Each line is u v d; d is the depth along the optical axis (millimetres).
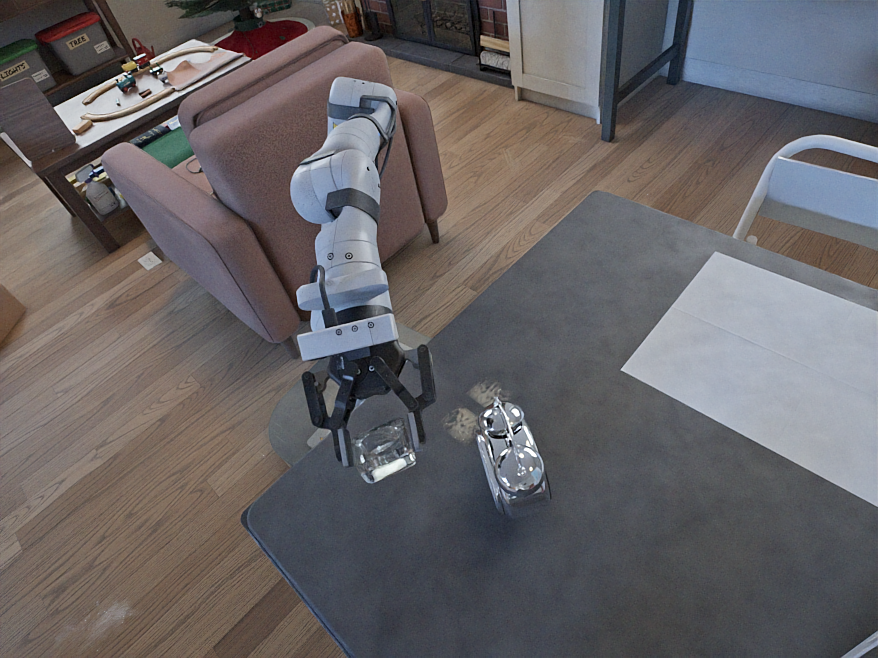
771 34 2246
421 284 1992
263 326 1626
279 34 3848
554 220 2104
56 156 2163
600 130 2459
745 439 676
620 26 2026
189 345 1983
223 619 1329
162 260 2358
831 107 2255
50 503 1632
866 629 528
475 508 675
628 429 711
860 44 2055
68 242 2584
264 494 736
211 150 1283
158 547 1482
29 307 2297
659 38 2536
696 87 2567
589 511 650
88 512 1590
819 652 523
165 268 2316
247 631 1302
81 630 1366
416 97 1685
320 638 1266
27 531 1581
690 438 688
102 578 1449
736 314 801
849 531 588
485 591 611
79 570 1475
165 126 2741
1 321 2179
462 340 855
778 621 545
